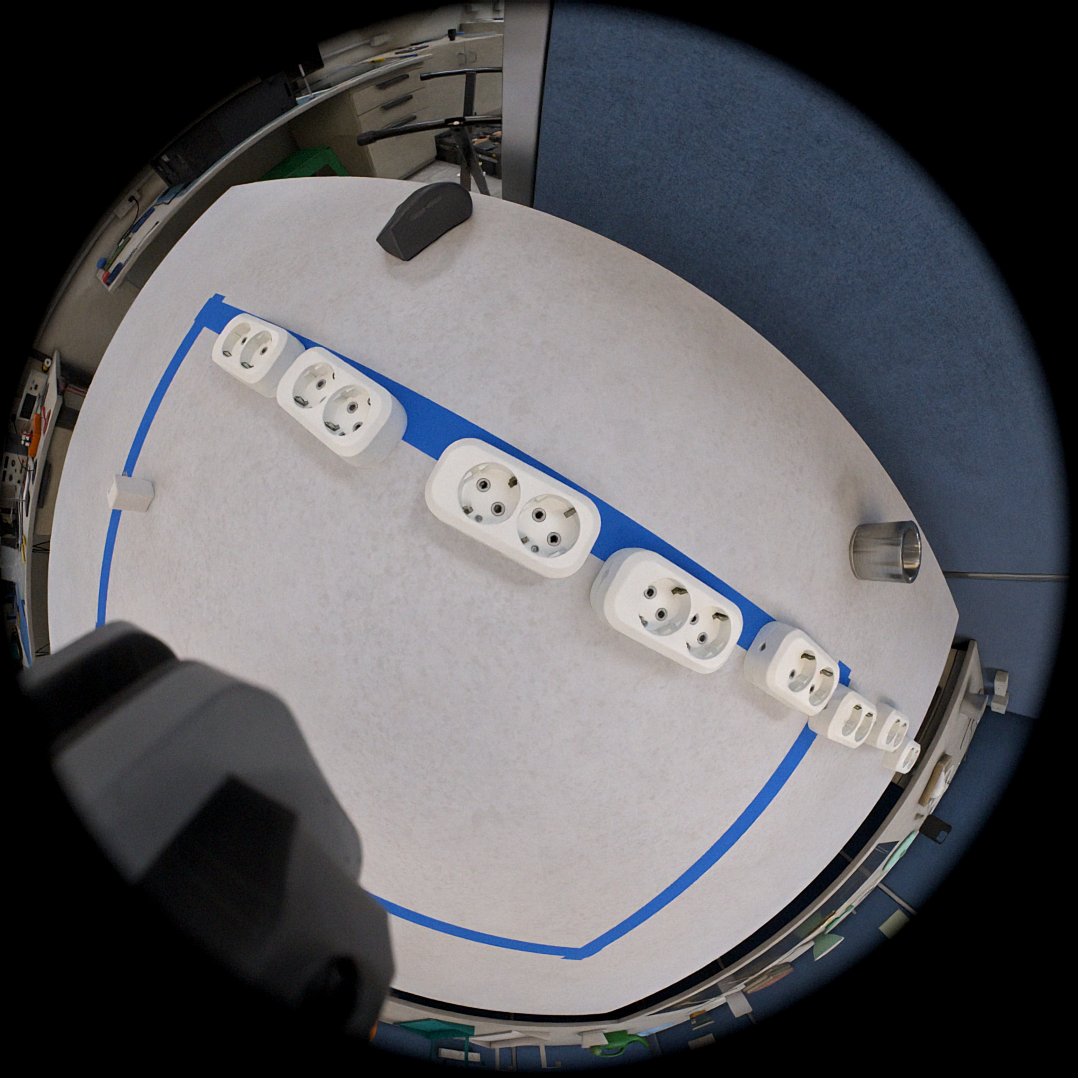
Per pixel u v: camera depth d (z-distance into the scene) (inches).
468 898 9.76
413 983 8.84
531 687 10.28
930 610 11.68
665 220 10.84
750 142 4.62
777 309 11.66
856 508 11.26
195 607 9.58
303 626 9.92
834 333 10.23
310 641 9.91
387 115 22.39
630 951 9.96
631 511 10.61
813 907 11.21
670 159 7.37
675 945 10.11
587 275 10.83
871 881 11.65
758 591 10.80
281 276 10.15
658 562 9.03
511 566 10.36
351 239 10.38
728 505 10.82
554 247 10.82
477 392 10.47
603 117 6.41
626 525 10.58
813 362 12.75
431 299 10.48
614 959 9.87
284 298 10.15
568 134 7.94
